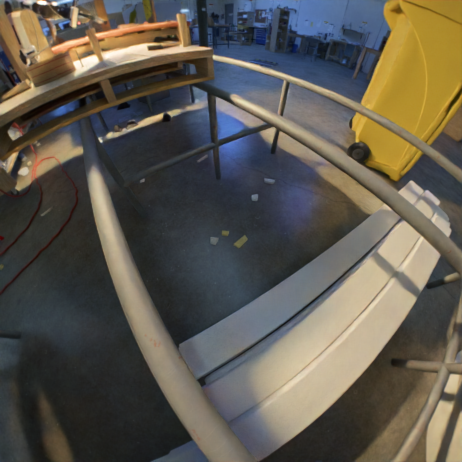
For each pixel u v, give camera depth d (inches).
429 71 25.82
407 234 31.88
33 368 19.31
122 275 8.66
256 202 42.67
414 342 25.17
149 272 31.83
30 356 20.27
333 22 191.05
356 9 156.12
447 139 90.81
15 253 30.94
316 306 24.77
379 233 33.55
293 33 227.29
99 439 15.76
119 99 22.12
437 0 14.42
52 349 21.93
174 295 29.81
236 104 23.84
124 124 65.31
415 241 30.96
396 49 30.89
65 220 37.30
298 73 132.08
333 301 24.37
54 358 21.19
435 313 27.94
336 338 21.49
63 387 18.97
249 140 58.58
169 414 19.60
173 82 26.18
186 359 20.80
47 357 20.98
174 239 36.06
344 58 208.66
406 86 31.71
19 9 12.17
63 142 59.23
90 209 39.53
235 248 35.57
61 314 25.57
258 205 42.17
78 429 15.86
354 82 141.54
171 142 56.59
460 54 19.10
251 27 292.48
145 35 43.48
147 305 8.21
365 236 32.97
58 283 28.69
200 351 21.50
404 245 30.30
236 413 16.44
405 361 20.96
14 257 30.34
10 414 13.54
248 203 42.38
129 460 14.83
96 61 24.79
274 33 197.19
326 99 93.34
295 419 15.06
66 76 19.00
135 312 7.68
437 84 26.63
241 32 240.79
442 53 21.43
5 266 28.73
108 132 61.78
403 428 17.01
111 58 24.41
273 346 20.97
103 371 21.72
